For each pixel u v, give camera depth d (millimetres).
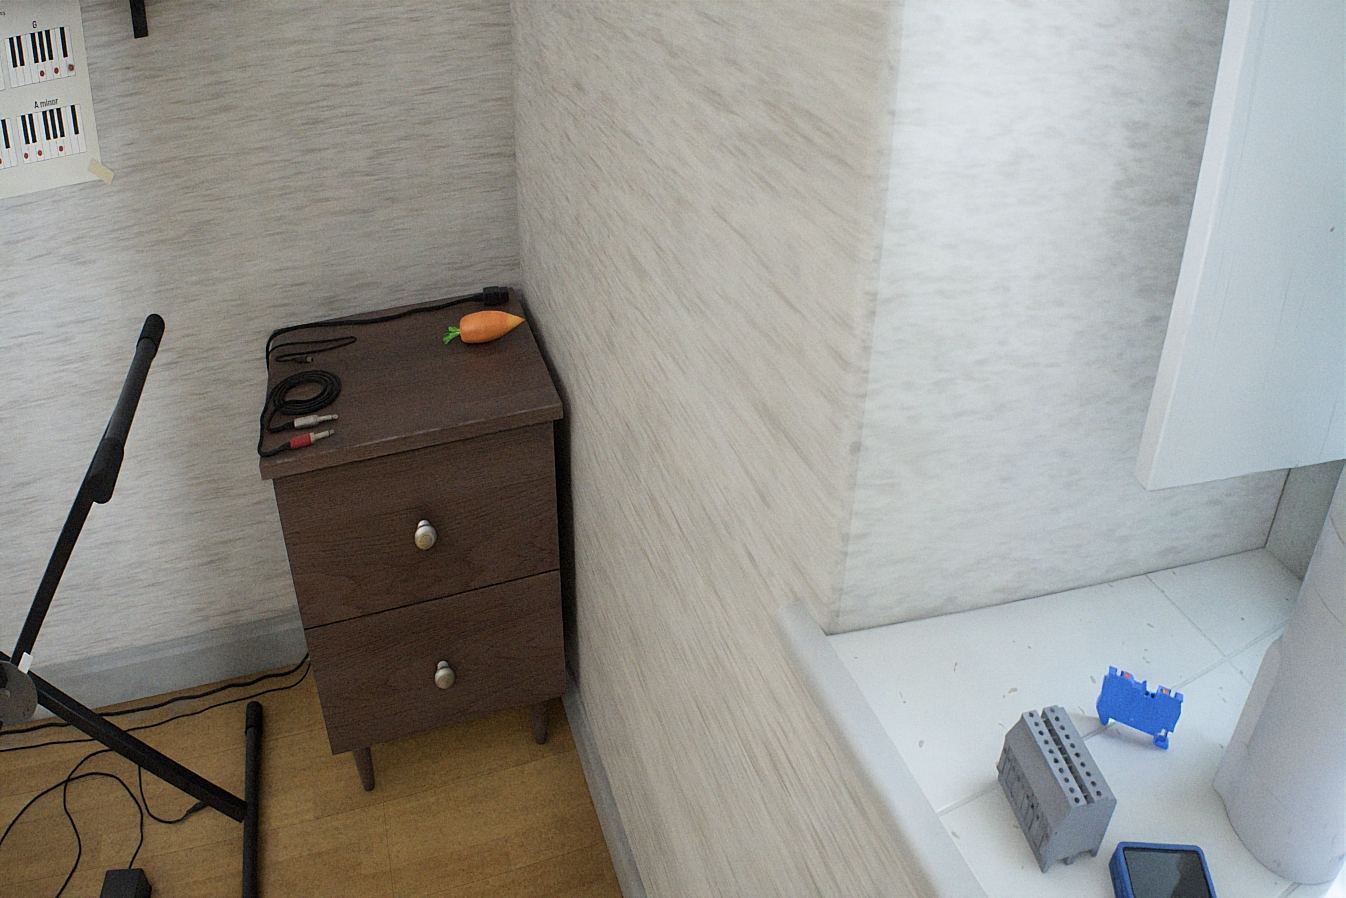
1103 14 455
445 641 1388
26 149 1195
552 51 1164
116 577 1537
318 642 1299
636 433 995
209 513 1567
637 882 1293
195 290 1402
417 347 1414
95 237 1297
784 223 580
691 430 814
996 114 470
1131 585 641
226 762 1540
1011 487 585
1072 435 578
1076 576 637
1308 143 378
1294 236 400
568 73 1092
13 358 1307
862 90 467
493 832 1472
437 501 1284
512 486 1322
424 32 1389
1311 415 458
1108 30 460
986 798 492
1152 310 548
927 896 459
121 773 1490
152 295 1374
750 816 791
